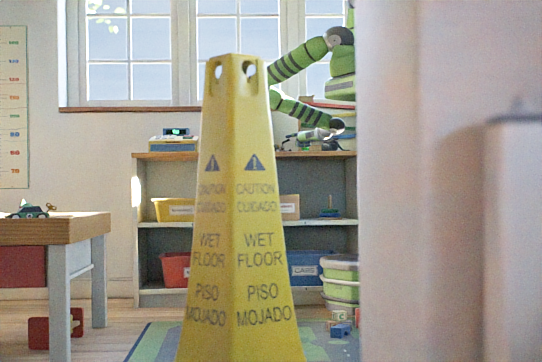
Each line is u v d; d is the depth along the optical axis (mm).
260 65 1902
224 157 1845
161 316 3318
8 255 2346
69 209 3950
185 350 1899
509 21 1022
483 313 1016
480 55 1019
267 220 1879
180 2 4201
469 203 1016
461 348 1013
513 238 917
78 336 2830
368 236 1393
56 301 2331
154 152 3639
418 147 1022
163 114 3980
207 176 1892
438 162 1015
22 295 3916
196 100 4218
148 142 3640
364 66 1407
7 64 3936
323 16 4270
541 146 920
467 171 1016
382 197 1260
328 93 3203
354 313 3034
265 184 1884
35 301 3851
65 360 2330
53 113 3951
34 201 3941
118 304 3707
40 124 3946
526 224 918
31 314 3421
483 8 1020
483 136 1018
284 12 4249
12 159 3932
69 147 3953
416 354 1045
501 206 921
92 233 2697
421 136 1018
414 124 1036
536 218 919
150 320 3214
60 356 2329
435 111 1015
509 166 918
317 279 3626
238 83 1859
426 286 1014
